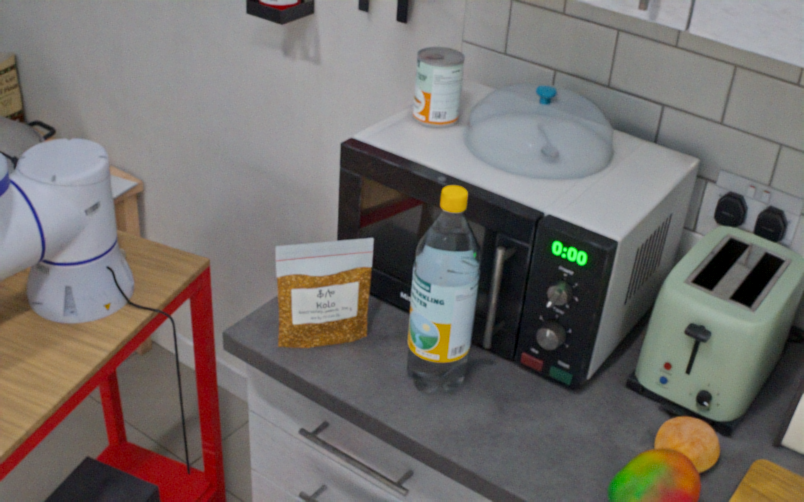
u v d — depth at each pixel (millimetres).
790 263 1334
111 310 1664
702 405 1269
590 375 1358
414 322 1282
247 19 2000
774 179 1438
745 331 1206
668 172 1397
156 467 2175
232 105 2144
